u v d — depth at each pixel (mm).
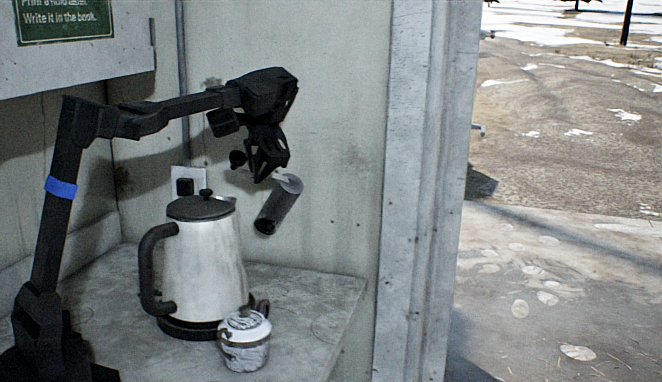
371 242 1214
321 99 1146
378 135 1137
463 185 1336
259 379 883
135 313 1058
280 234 1268
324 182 1200
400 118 1098
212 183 1274
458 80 1264
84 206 1247
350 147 1161
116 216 1334
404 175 1131
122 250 1322
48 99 1105
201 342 974
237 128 968
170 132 1262
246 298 1031
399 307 1225
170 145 1273
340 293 1152
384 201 1159
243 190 1258
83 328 1004
